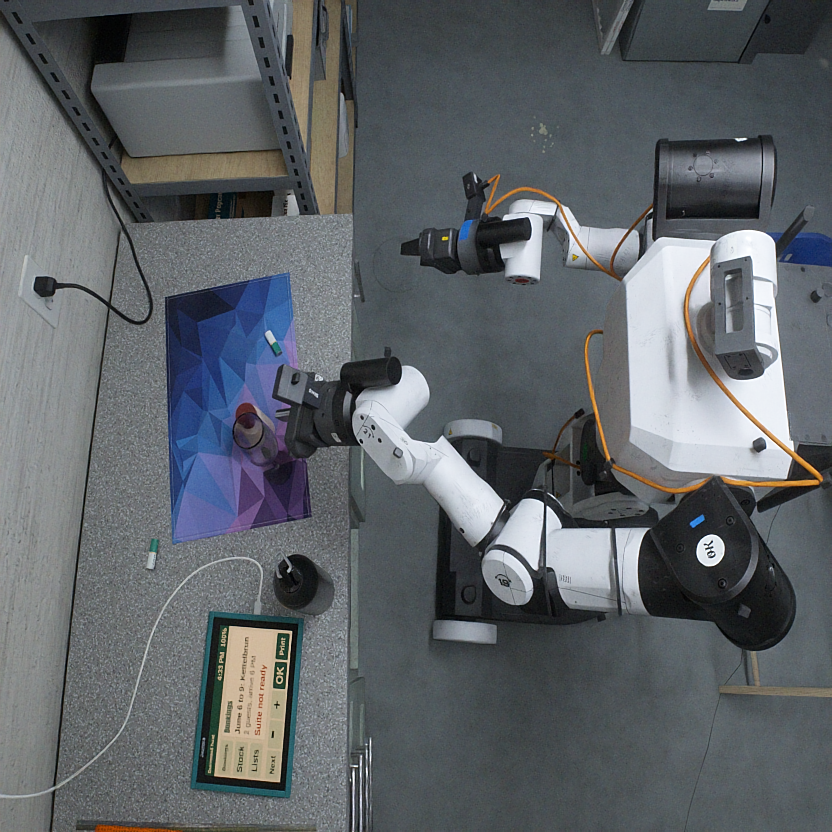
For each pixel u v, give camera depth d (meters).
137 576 1.130
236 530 1.149
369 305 2.270
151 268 1.304
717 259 0.621
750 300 0.568
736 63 2.569
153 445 1.198
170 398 1.221
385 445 0.843
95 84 1.144
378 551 2.030
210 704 1.061
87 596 1.121
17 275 1.003
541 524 0.830
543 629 1.957
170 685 1.078
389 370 0.847
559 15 2.643
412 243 1.204
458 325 2.244
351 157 2.328
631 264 1.071
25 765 0.985
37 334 1.059
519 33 2.616
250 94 1.174
